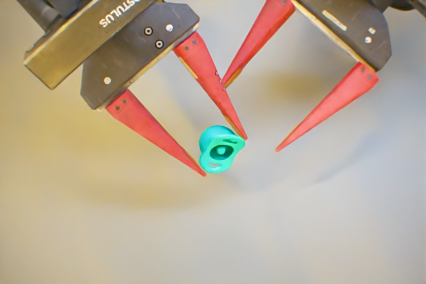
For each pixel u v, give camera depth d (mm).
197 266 475
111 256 479
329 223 483
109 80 286
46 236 485
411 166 495
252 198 491
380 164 497
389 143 502
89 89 283
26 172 503
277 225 483
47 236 485
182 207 490
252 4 548
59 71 201
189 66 317
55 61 197
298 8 339
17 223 489
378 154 499
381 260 471
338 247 476
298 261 474
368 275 467
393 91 517
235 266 474
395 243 475
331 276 469
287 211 487
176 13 289
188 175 499
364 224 481
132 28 280
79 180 500
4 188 499
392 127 507
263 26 340
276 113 513
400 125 507
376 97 516
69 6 195
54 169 504
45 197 496
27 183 500
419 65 525
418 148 500
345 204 487
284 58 530
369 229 480
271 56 530
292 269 472
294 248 477
